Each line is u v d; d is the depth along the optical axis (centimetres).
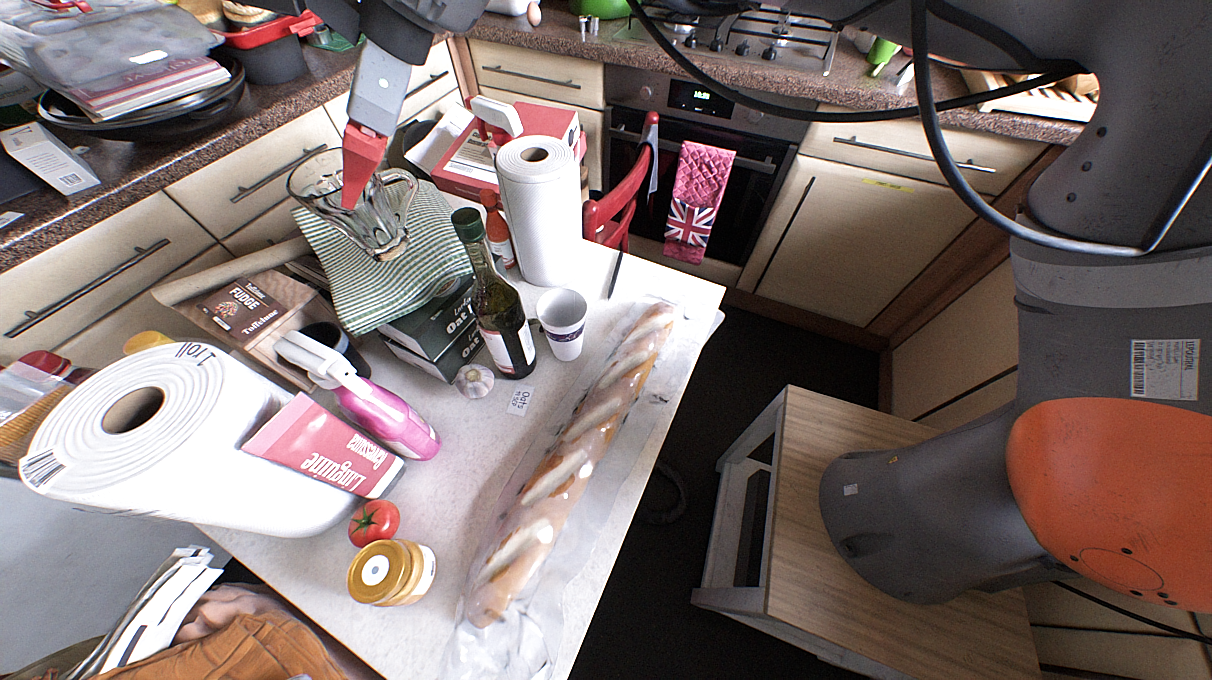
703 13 24.9
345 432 40.4
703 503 120.0
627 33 106.6
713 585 95.0
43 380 40.8
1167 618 47.0
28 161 58.6
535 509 45.8
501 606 42.2
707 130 109.7
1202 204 20.9
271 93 85.2
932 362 109.4
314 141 94.0
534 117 89.0
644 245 154.4
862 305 132.8
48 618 75.7
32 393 63.1
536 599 45.0
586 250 80.1
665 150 119.7
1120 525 28.0
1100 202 23.6
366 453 44.5
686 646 99.6
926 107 21.4
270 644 40.3
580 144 94.8
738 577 92.7
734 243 135.3
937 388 103.2
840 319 141.7
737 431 133.7
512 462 54.4
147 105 63.6
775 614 56.4
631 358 58.6
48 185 64.8
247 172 83.8
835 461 68.1
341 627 43.5
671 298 72.4
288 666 39.4
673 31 106.6
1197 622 44.9
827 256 124.2
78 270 66.5
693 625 102.2
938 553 48.5
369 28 27.0
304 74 91.2
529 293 73.1
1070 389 29.1
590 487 52.4
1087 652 53.0
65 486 27.9
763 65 94.4
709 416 137.0
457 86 130.4
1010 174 88.9
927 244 108.4
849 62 95.5
